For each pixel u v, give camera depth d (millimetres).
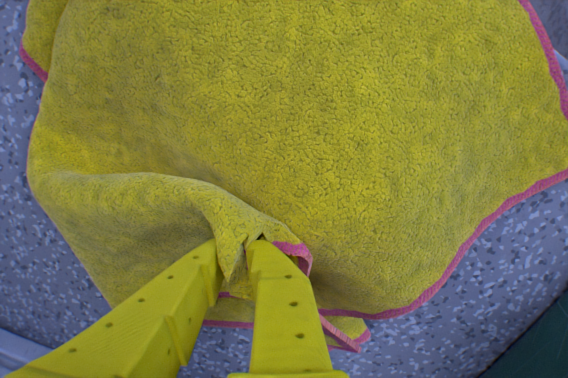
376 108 121
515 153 144
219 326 195
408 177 124
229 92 121
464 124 131
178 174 151
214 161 131
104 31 119
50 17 132
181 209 124
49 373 66
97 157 156
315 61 120
